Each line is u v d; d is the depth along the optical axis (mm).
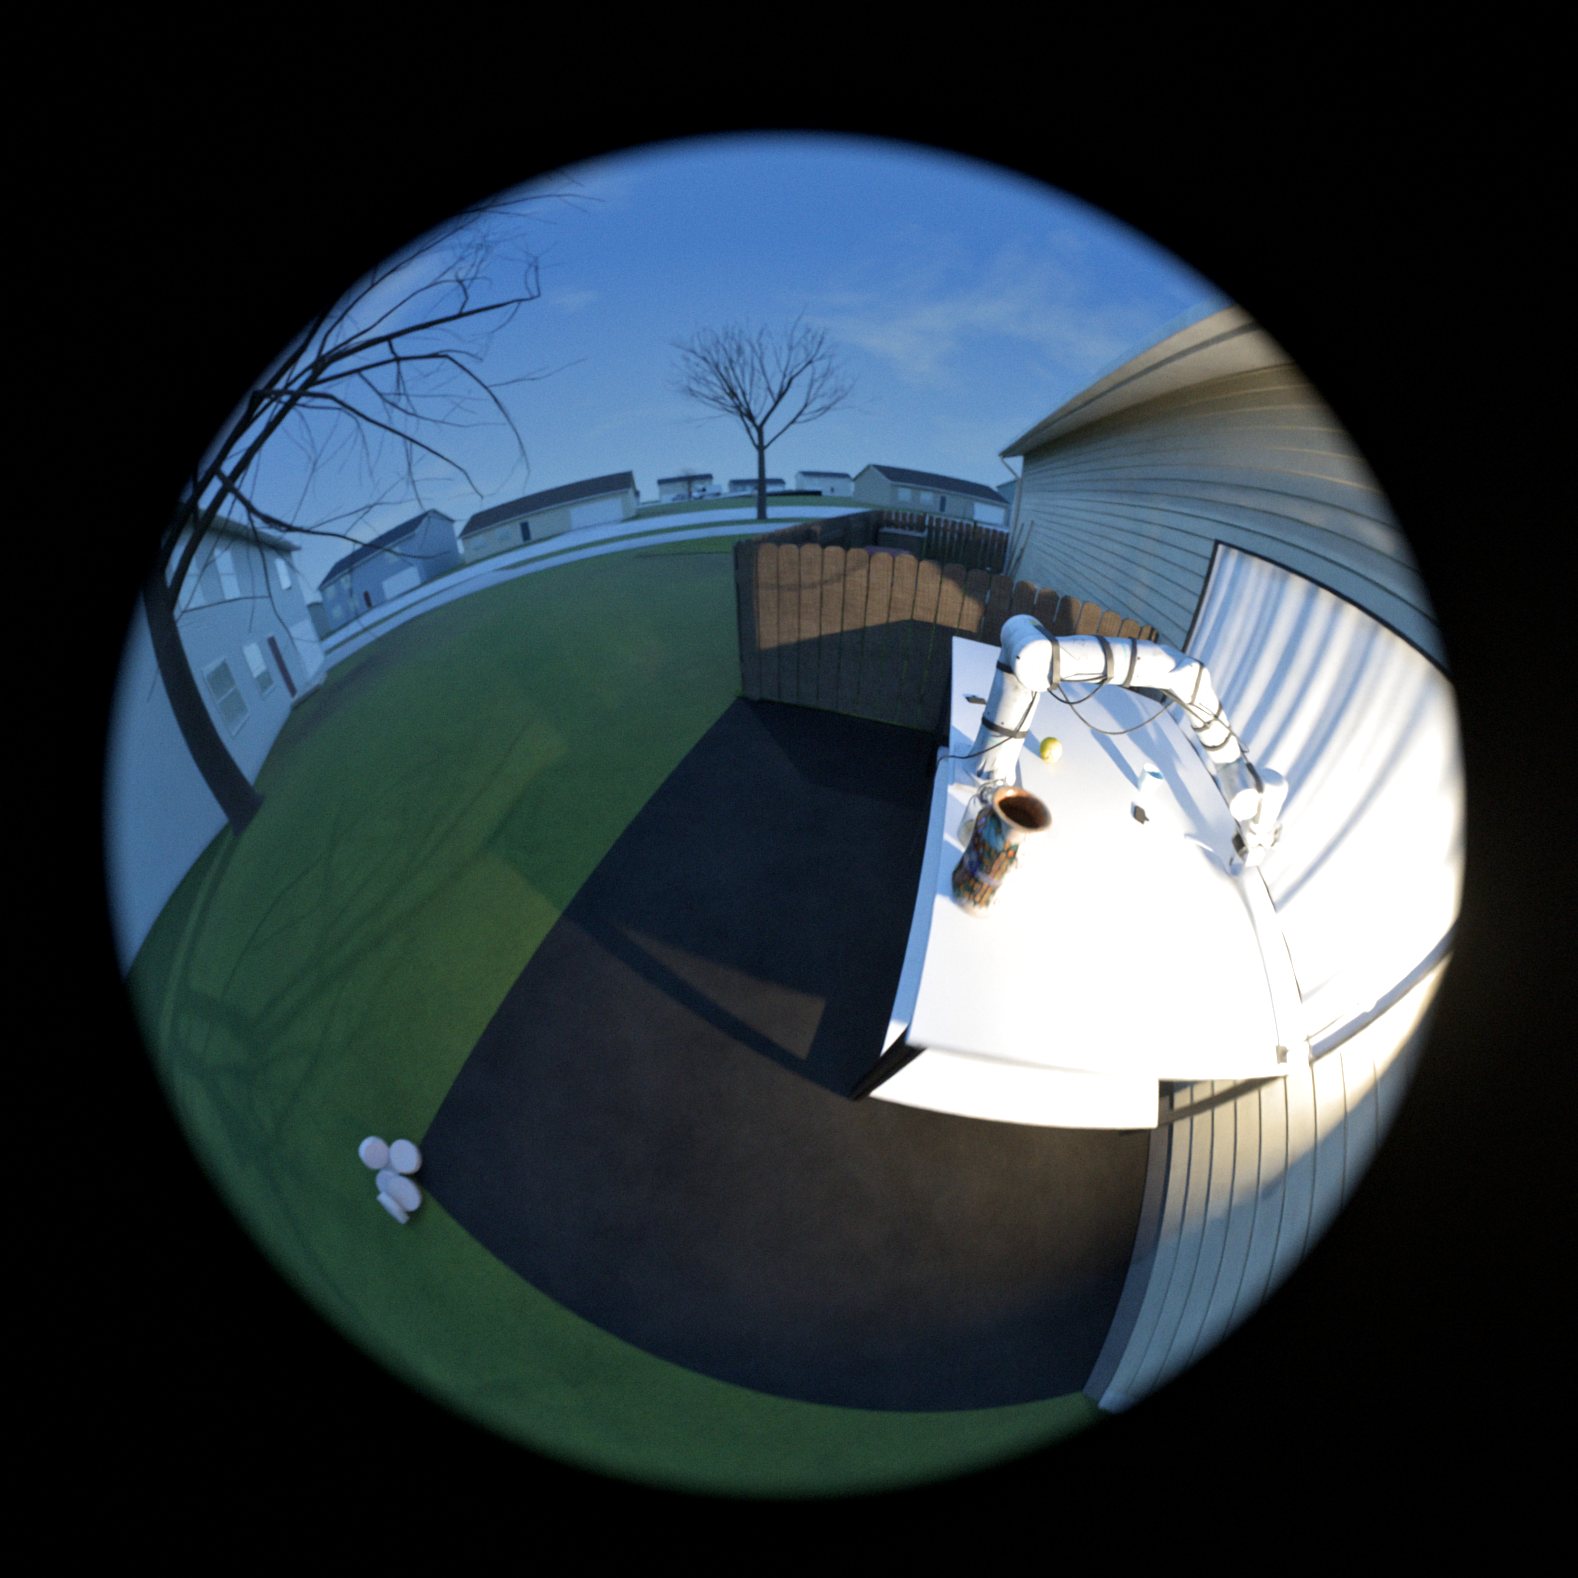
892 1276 729
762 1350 524
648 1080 1263
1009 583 1893
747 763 2554
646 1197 942
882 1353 490
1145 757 1153
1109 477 1972
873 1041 1380
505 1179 883
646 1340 513
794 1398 353
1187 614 1333
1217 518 867
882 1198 952
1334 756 412
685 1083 1265
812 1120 1175
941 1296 639
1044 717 1298
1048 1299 513
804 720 2905
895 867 1971
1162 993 563
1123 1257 528
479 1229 693
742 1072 1305
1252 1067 369
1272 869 679
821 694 2878
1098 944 670
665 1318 598
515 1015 1386
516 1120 1069
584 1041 1348
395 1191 618
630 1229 845
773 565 2326
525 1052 1278
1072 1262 603
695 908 1815
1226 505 767
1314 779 505
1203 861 795
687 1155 1071
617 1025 1410
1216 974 556
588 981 1536
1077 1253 625
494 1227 722
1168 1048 479
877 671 2607
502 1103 1105
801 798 2324
